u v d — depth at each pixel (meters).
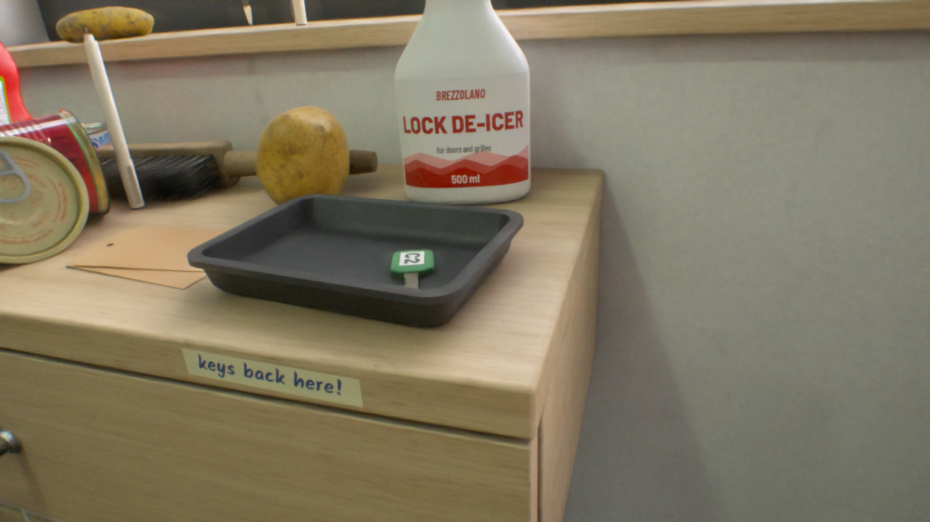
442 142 0.421
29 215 0.401
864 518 0.584
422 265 0.328
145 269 0.368
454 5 0.396
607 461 0.654
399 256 0.342
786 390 0.551
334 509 0.307
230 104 0.606
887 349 0.505
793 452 0.577
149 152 0.531
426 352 0.263
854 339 0.510
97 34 0.636
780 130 0.459
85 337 0.311
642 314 0.564
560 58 0.487
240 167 0.518
